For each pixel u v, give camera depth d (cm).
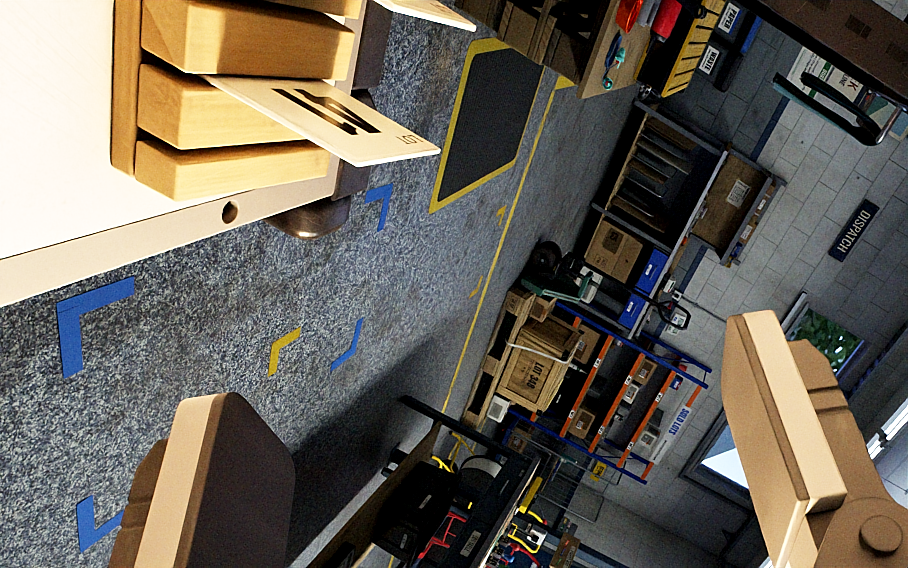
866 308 651.0
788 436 8.8
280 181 31.7
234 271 148.7
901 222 602.0
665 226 607.9
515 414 743.0
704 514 831.8
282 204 37.6
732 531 839.1
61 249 25.5
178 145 24.9
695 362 710.6
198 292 140.5
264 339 175.4
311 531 293.8
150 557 8.2
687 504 827.7
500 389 502.2
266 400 193.3
